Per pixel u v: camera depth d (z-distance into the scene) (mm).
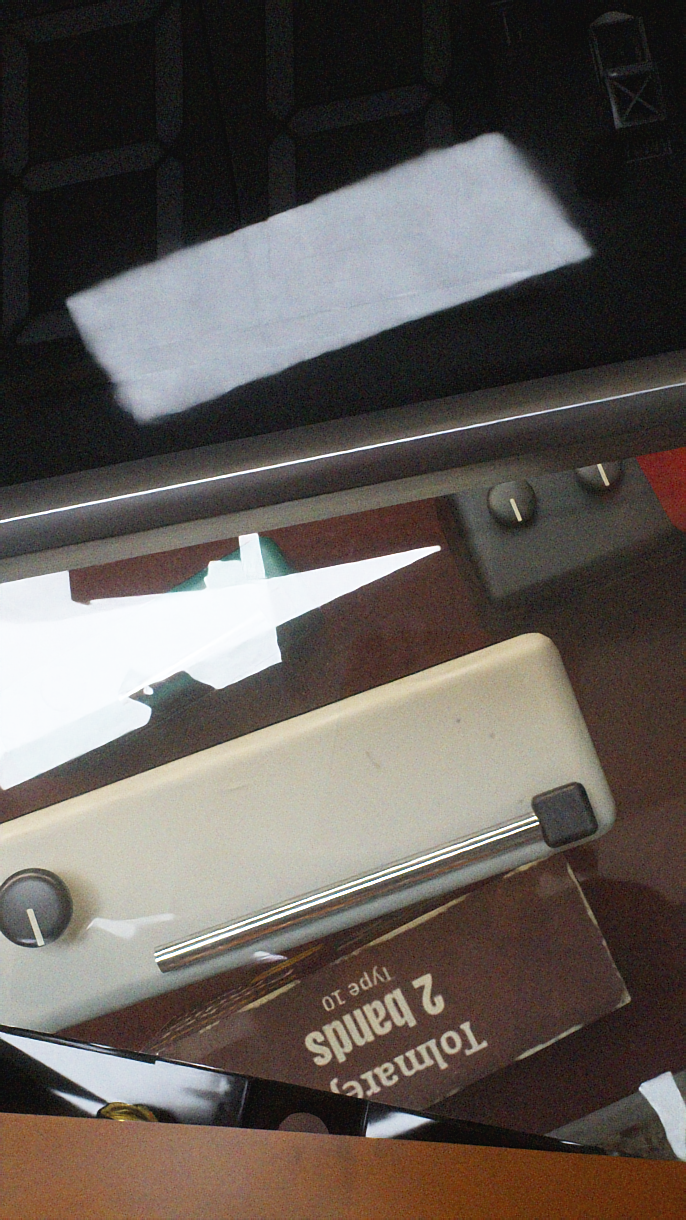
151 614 635
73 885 368
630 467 582
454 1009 583
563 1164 94
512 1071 688
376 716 367
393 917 637
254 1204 83
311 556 708
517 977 583
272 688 705
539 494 584
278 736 369
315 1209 83
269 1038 586
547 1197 88
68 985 367
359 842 365
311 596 679
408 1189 87
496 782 364
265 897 366
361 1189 86
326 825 366
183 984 368
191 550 711
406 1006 584
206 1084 166
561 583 583
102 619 712
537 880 584
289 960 684
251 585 633
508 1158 95
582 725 367
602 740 695
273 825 367
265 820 367
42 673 636
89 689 634
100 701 634
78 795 383
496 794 364
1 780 709
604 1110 686
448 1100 689
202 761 370
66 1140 92
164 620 634
